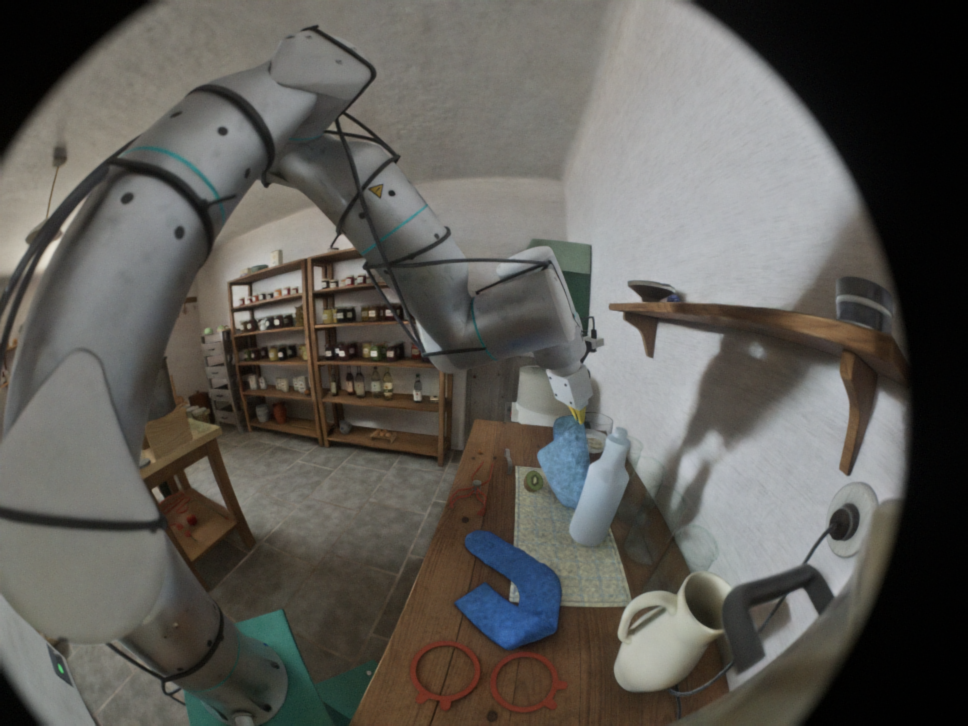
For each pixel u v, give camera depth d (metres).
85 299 0.052
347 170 0.205
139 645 0.091
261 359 2.719
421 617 0.371
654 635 0.179
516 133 1.009
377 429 2.539
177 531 1.111
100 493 0.063
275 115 0.102
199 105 0.057
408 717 0.214
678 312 0.342
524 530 0.545
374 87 0.663
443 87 0.678
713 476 0.347
